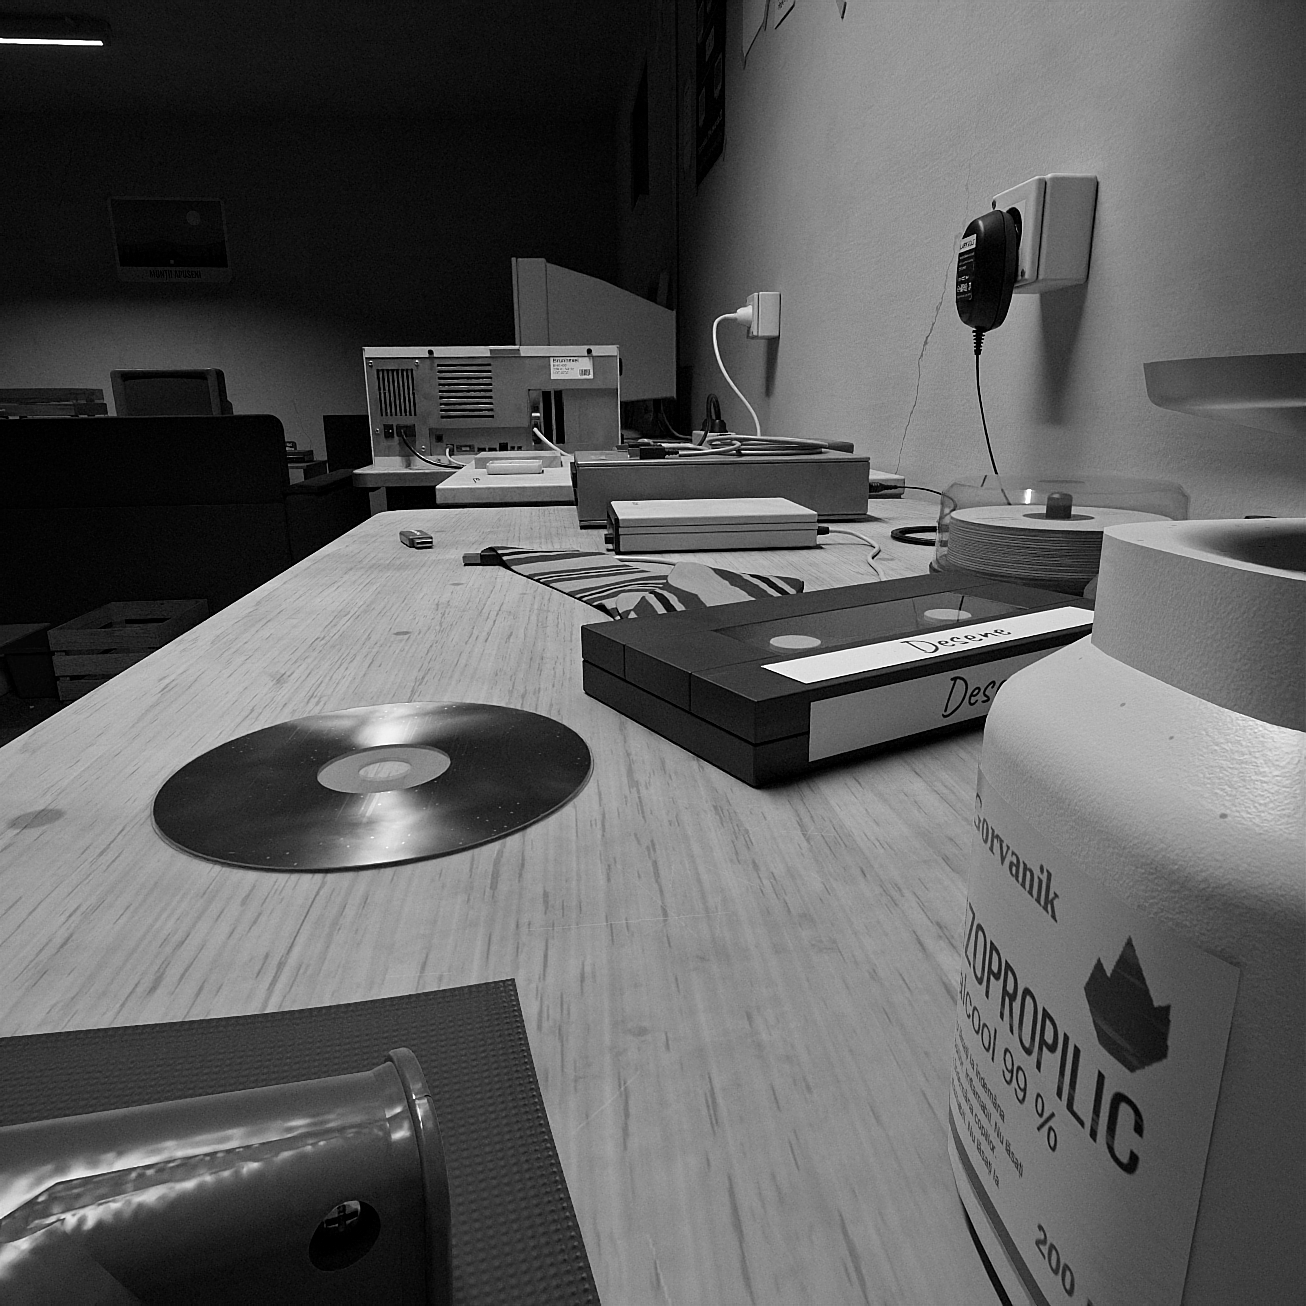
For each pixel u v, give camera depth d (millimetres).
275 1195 84
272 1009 161
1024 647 297
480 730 293
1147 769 80
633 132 4010
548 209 5058
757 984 166
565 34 3783
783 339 1541
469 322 5168
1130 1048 80
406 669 366
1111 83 622
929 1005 160
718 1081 143
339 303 5074
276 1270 83
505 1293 108
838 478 769
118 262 4909
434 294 5111
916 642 298
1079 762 87
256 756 274
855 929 183
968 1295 108
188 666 374
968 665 285
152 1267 78
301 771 262
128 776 263
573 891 198
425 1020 155
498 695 332
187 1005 162
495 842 221
